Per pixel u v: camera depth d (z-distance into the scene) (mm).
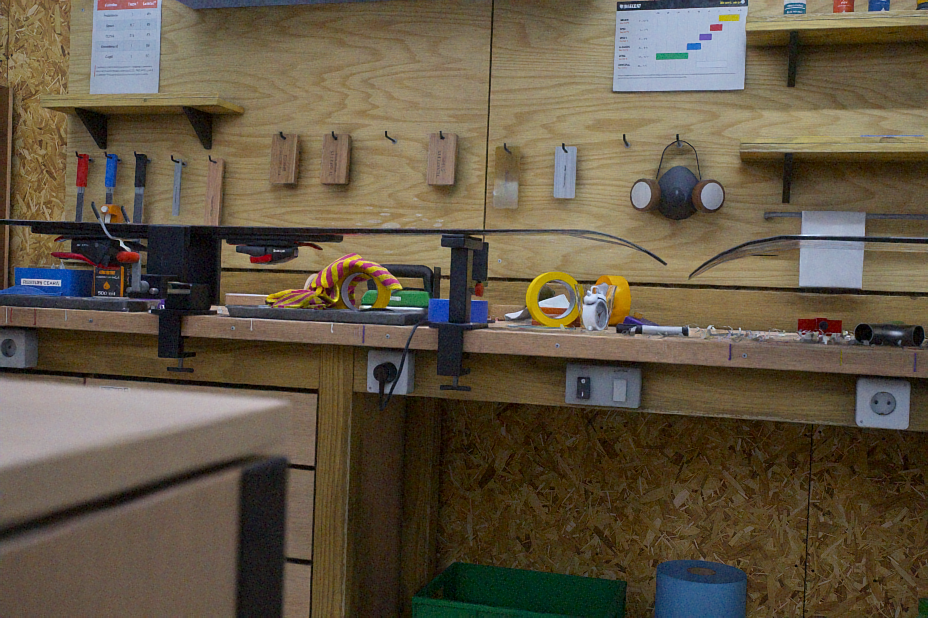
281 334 1941
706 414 1827
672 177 2378
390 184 2621
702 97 2404
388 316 1884
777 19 2213
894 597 2322
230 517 405
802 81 2343
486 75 2547
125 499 349
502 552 2573
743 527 2411
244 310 1971
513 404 2561
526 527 2555
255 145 2724
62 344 2195
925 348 1776
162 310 1998
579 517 2518
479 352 1836
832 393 1768
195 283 2095
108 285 2683
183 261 1963
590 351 1780
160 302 2158
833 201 2328
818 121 2334
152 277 1908
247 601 417
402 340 1875
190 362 2111
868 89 2304
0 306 2116
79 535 315
